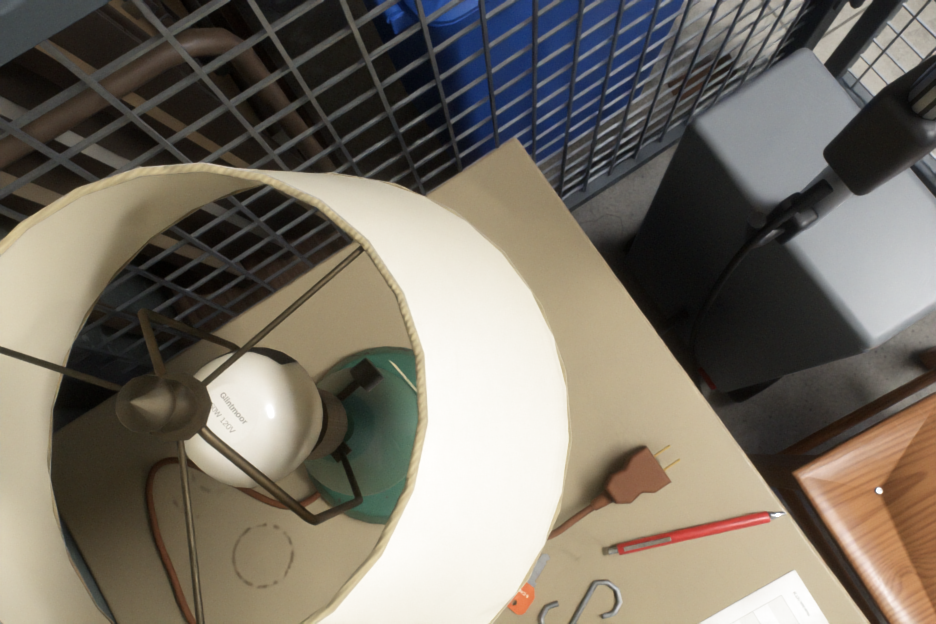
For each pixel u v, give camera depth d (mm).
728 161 776
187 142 928
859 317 744
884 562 974
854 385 1444
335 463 540
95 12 740
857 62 1541
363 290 747
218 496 725
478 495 340
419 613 346
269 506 720
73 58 764
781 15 1187
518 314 419
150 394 267
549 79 900
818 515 991
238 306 1399
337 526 714
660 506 699
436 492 302
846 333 759
